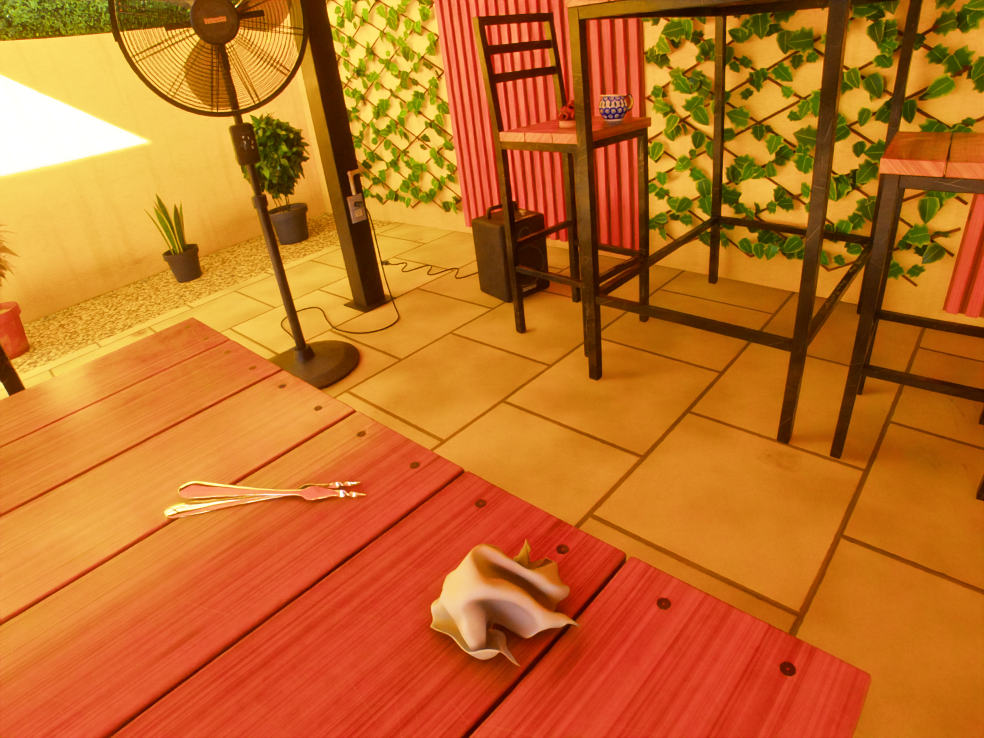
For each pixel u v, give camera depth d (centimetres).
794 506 125.0
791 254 215.5
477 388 187.4
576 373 188.2
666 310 154.8
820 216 114.6
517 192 301.1
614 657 26.3
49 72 288.1
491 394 183.3
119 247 339.6
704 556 116.9
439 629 28.5
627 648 26.7
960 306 180.8
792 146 198.4
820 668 24.1
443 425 171.4
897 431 141.6
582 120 144.6
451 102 301.5
